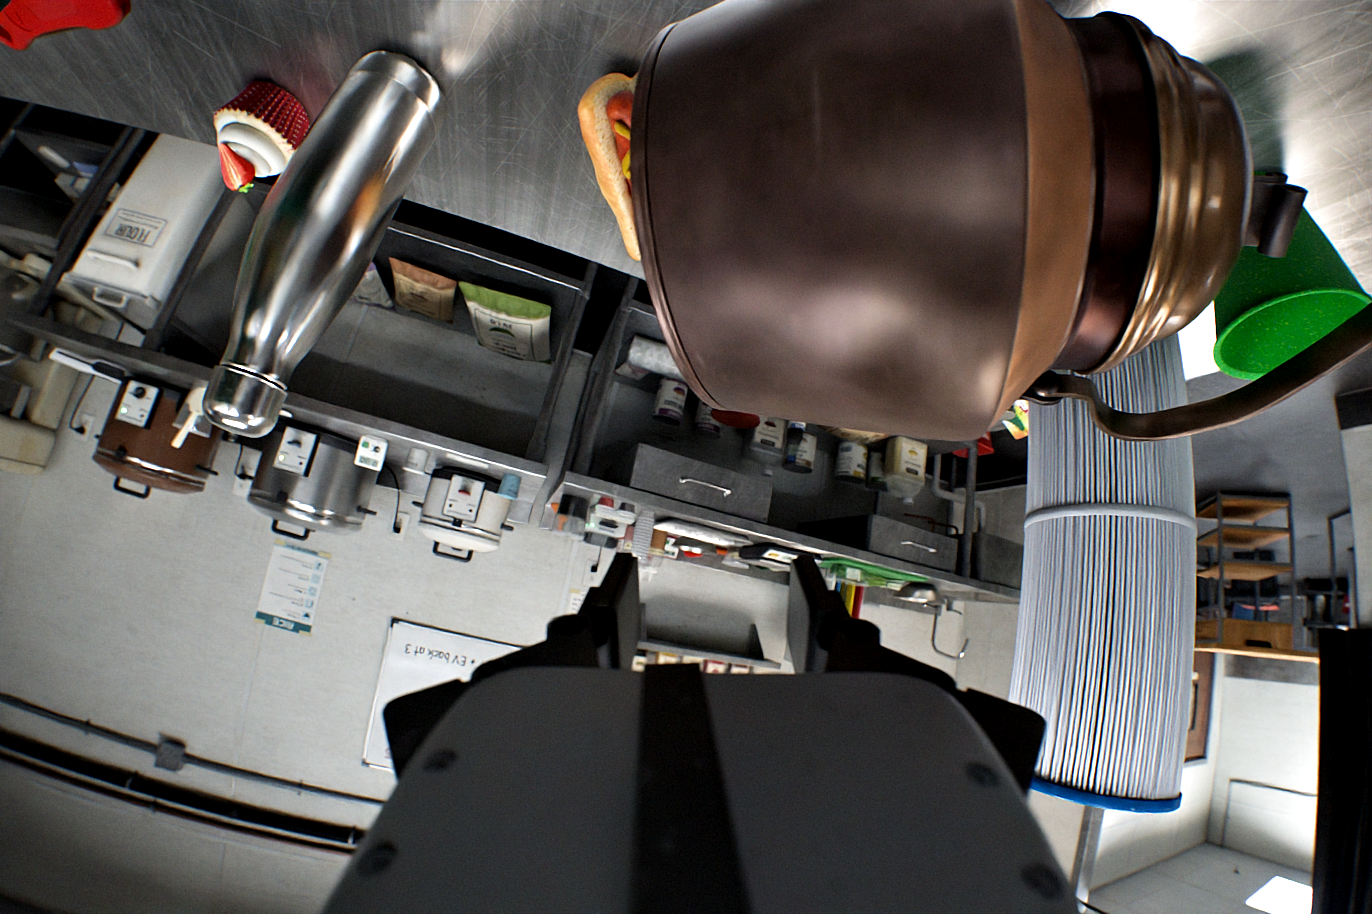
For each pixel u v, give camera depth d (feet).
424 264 5.254
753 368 0.593
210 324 4.710
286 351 0.762
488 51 0.831
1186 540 0.861
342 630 5.946
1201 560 13.436
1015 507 9.328
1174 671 0.793
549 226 1.372
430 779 0.211
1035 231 0.375
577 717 0.259
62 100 0.894
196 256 3.881
